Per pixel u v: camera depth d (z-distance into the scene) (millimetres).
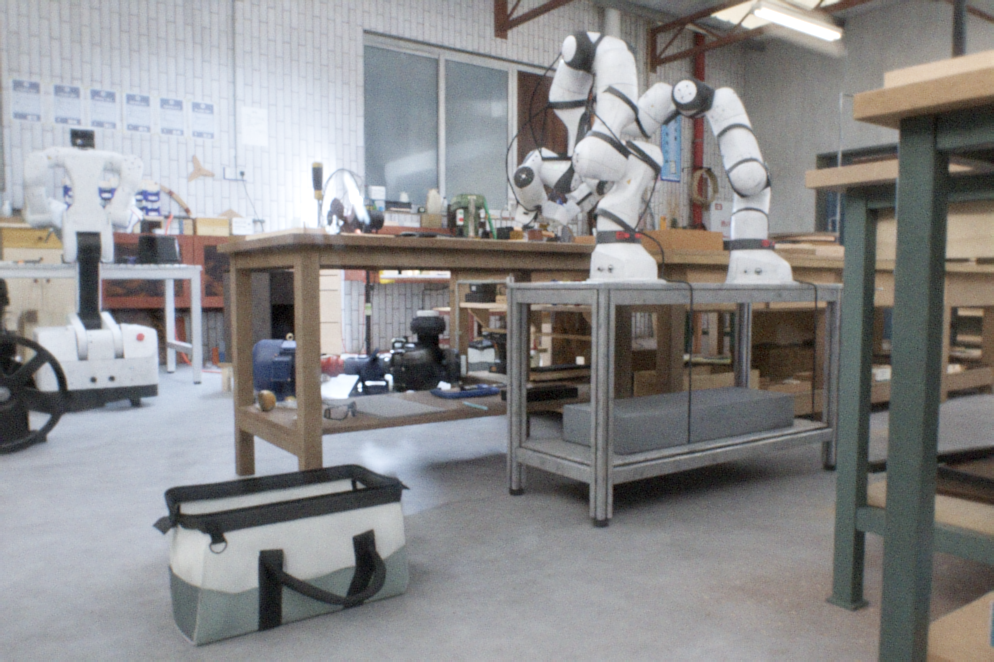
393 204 7033
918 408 745
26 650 1244
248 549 1298
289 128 6425
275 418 2176
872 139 8416
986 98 665
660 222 8987
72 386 3588
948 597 1463
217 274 5760
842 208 8947
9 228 4990
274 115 6347
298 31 6420
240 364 2383
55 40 5419
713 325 5045
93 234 3921
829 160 9044
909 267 747
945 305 3862
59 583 1529
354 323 6867
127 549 1732
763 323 4918
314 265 1925
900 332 757
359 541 1395
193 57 5959
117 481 2337
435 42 7163
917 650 766
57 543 1768
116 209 3962
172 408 3745
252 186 6279
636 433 2045
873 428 3231
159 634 1308
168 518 1303
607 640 1292
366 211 4895
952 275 3894
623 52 2068
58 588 1503
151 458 2653
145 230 5490
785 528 1892
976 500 1366
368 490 1423
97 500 2128
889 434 770
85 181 3902
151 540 1795
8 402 2713
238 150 6198
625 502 2124
